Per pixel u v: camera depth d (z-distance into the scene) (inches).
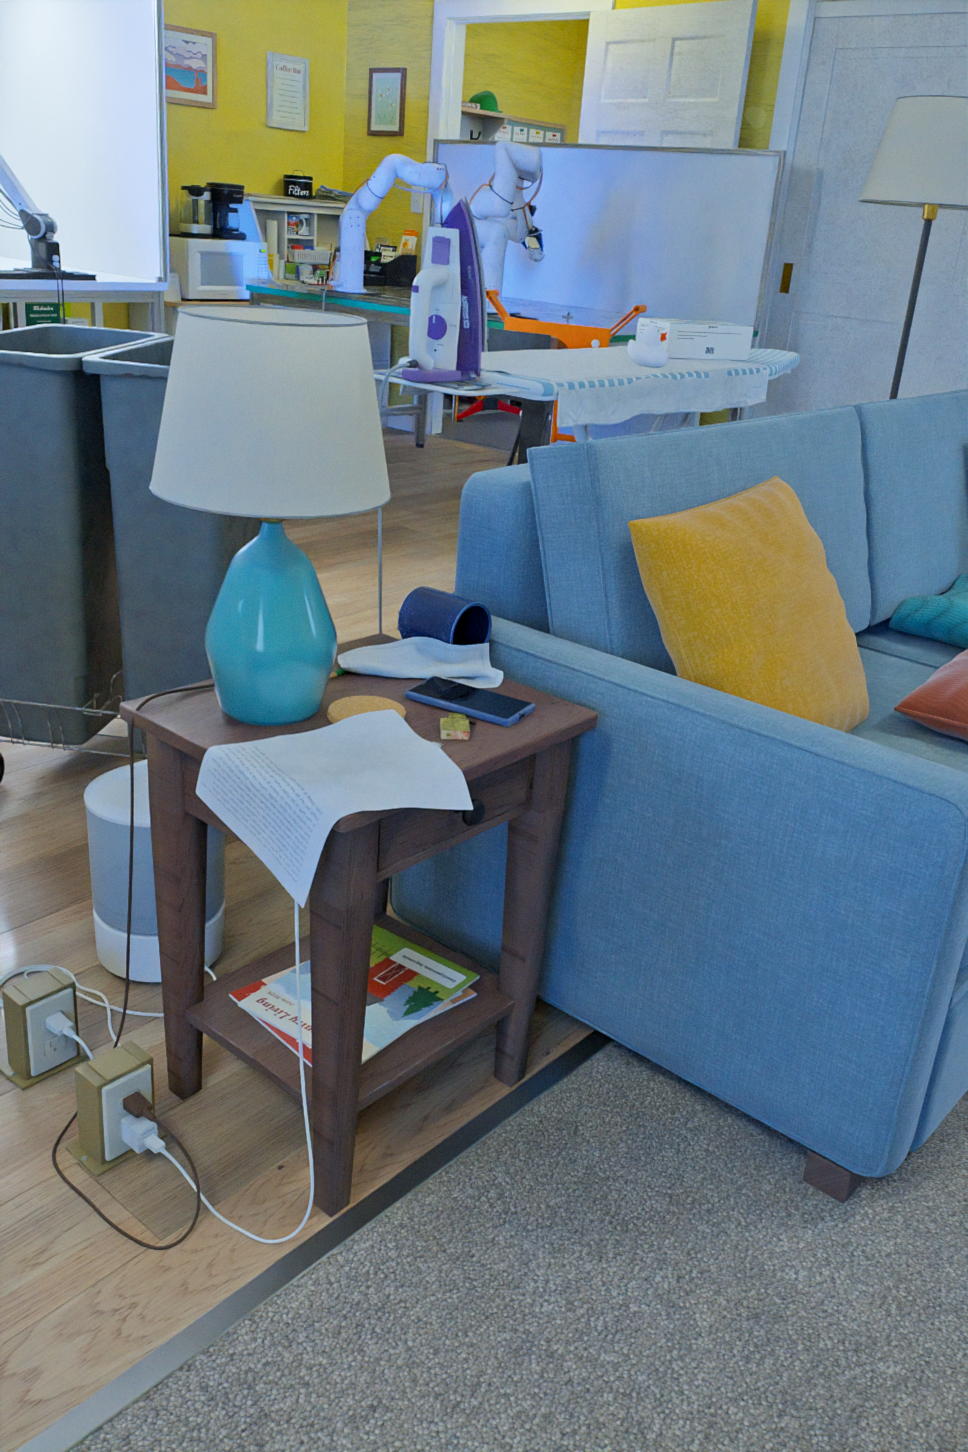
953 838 53.72
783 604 68.06
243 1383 50.94
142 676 93.01
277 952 69.81
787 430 80.86
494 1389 51.56
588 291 219.88
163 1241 57.50
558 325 131.44
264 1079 68.58
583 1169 63.92
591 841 67.29
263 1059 61.07
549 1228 60.01
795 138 199.91
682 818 62.75
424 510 200.91
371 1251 57.87
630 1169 64.18
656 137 210.54
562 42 304.68
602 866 67.14
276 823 51.58
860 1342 55.15
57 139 165.94
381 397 79.56
